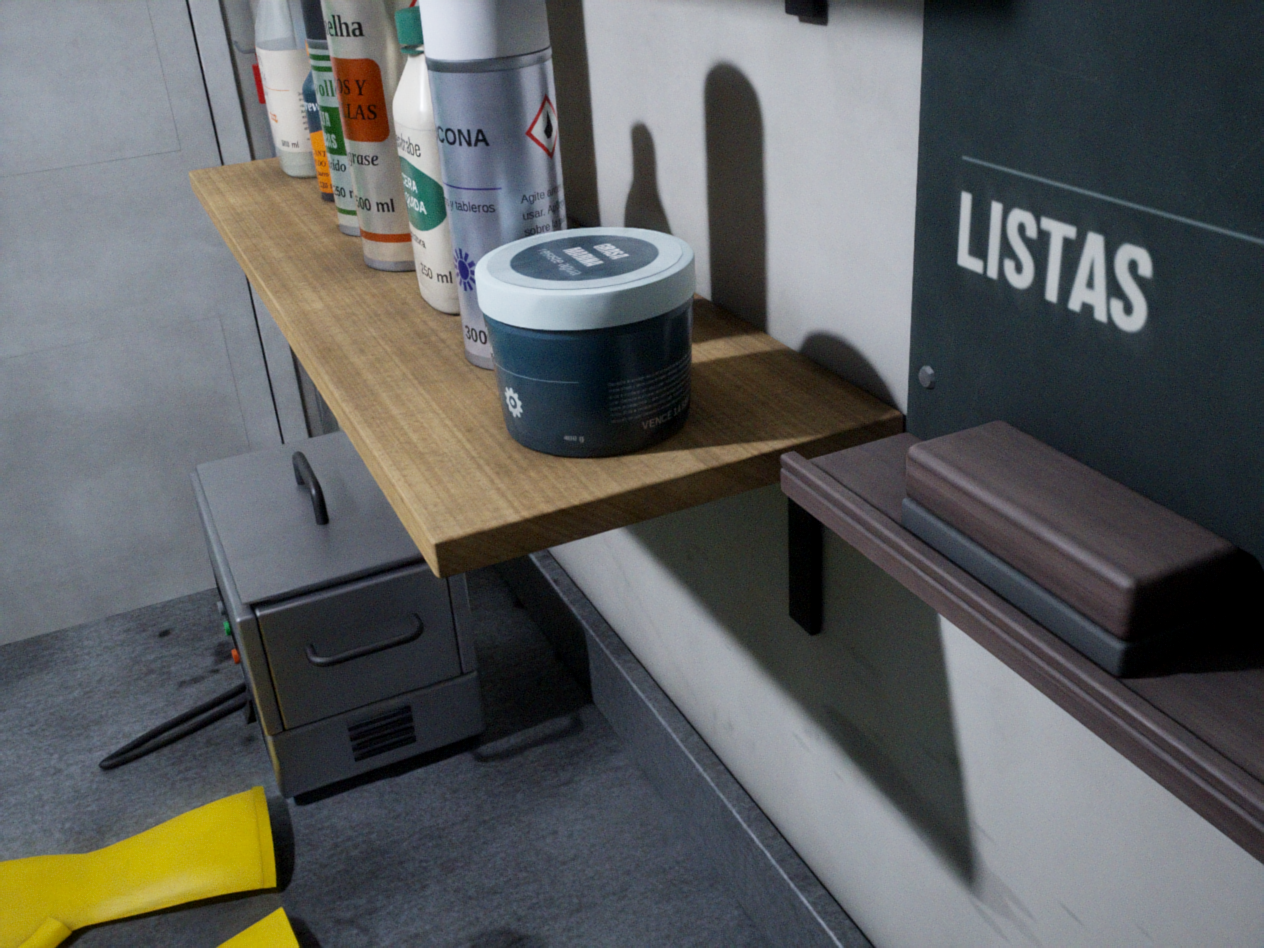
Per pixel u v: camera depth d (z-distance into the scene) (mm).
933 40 449
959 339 479
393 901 868
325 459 1079
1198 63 348
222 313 2093
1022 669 389
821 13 526
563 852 900
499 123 562
